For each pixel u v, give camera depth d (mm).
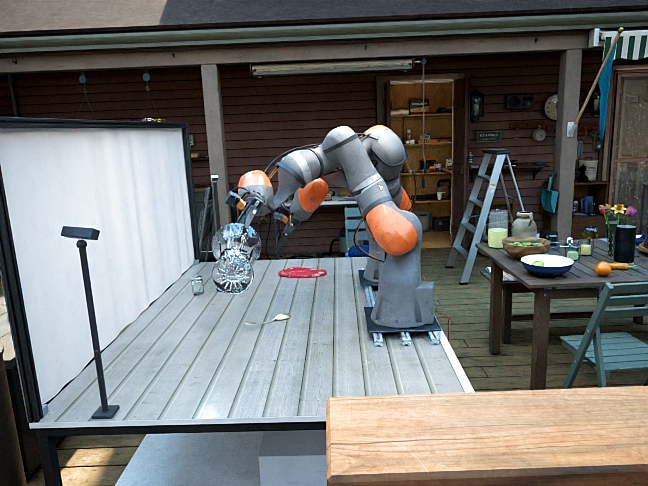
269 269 3090
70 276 1796
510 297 3545
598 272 2582
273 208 1979
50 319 1667
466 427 470
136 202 2408
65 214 1782
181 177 3115
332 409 509
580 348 2303
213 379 1739
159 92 6098
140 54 4575
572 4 4494
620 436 448
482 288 4847
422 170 7361
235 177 6310
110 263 2121
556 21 4394
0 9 4907
